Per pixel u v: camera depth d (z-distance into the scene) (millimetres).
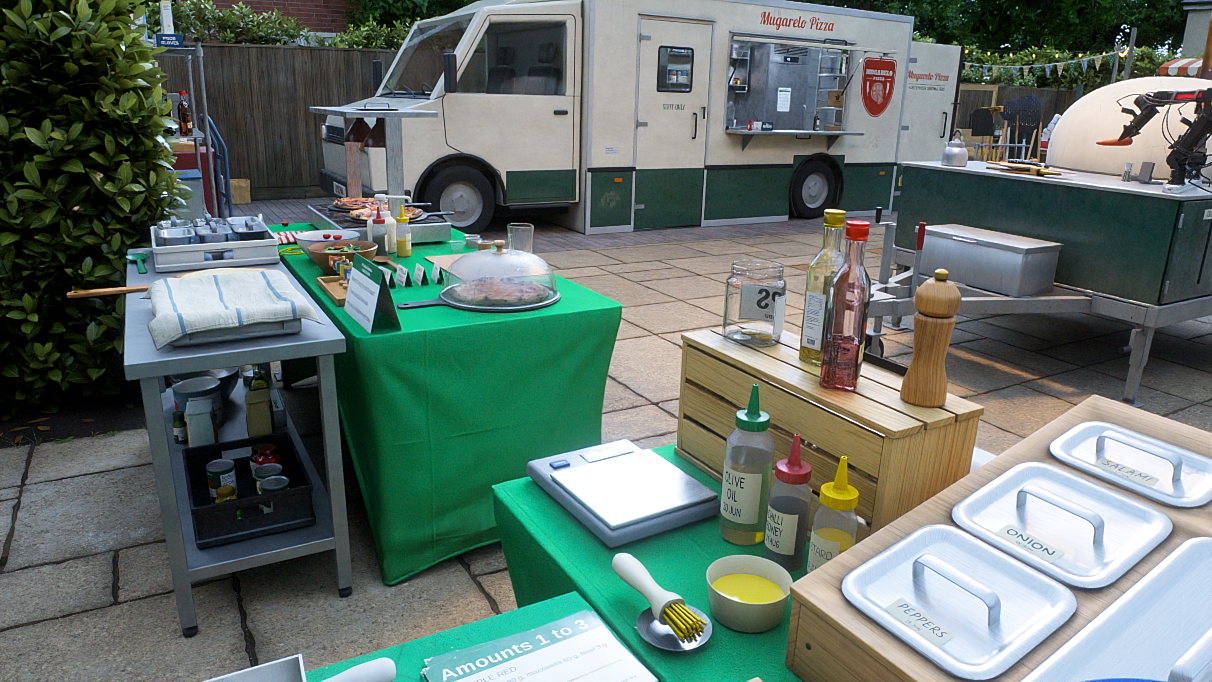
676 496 1126
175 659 1882
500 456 2244
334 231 2867
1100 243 3705
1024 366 4257
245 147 9335
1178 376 4152
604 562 1031
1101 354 4495
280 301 1979
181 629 1990
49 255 3018
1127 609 704
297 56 9352
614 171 7735
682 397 1317
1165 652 661
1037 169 4037
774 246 7489
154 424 1786
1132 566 754
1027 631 704
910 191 4620
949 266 4018
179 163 5191
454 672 817
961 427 1006
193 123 4701
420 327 2022
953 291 971
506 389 2183
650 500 1113
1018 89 16148
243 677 747
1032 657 684
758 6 8066
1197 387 3989
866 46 8937
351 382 2111
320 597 2146
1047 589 746
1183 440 918
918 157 9972
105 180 3039
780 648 875
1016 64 23589
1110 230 3656
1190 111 4097
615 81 7492
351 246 2565
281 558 2027
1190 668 612
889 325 4912
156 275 2498
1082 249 3785
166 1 3911
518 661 836
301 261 2746
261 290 2121
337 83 9666
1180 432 933
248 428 2437
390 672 764
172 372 1753
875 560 823
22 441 2919
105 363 3221
